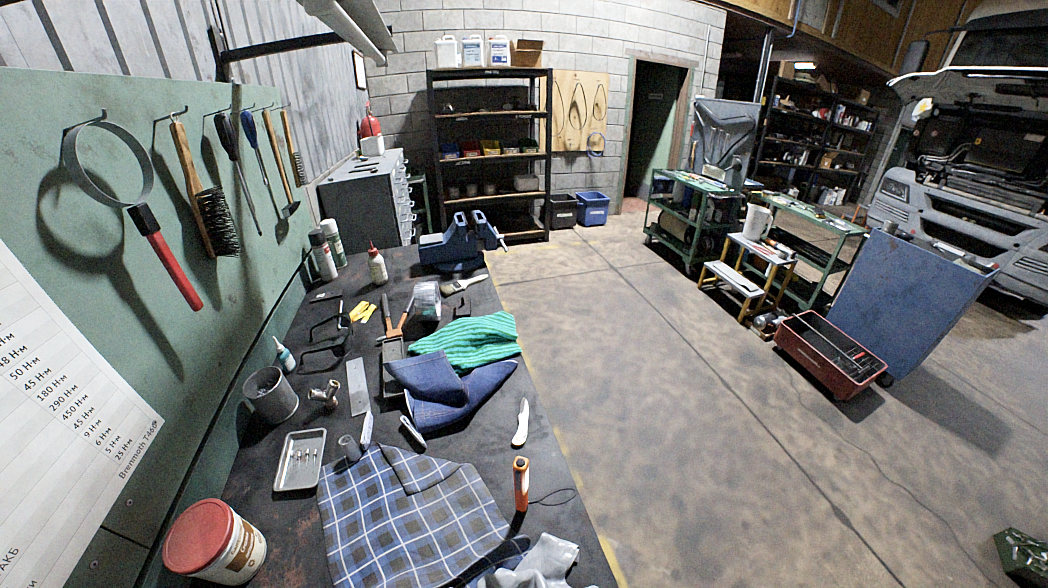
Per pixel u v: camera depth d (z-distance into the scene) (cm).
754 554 99.0
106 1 29.3
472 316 95.4
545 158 298.0
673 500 123.8
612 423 161.5
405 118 294.3
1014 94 157.0
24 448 18.0
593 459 144.5
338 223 143.8
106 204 28.1
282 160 90.8
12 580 14.1
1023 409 127.2
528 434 62.5
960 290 113.5
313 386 71.1
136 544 26.5
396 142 305.0
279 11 90.3
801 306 219.1
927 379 161.3
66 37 24.8
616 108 344.3
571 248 336.5
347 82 195.0
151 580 27.5
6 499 15.6
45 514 18.3
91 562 20.8
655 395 175.5
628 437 153.7
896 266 145.3
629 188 512.7
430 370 71.1
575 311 244.7
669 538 110.0
